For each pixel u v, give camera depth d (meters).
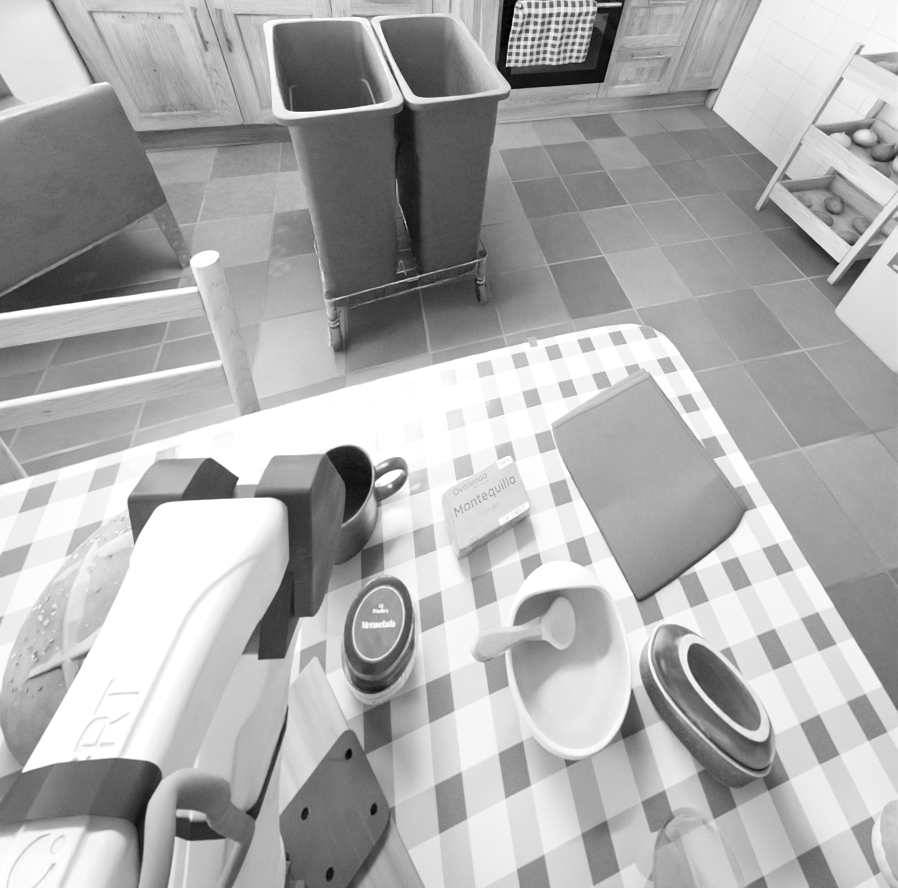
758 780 0.544
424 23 1.587
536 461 0.720
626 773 0.535
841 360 1.776
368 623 0.516
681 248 2.092
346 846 0.476
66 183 1.375
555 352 0.846
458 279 1.851
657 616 0.619
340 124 1.151
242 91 2.124
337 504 0.358
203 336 1.617
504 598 0.614
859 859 0.518
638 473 0.720
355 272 1.498
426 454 0.714
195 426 1.425
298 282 1.788
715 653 0.529
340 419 0.739
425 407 0.759
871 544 1.383
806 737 0.569
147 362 1.548
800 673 0.603
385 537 0.645
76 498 0.660
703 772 0.542
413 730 0.540
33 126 1.275
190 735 0.234
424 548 0.640
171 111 2.110
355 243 1.419
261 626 0.321
